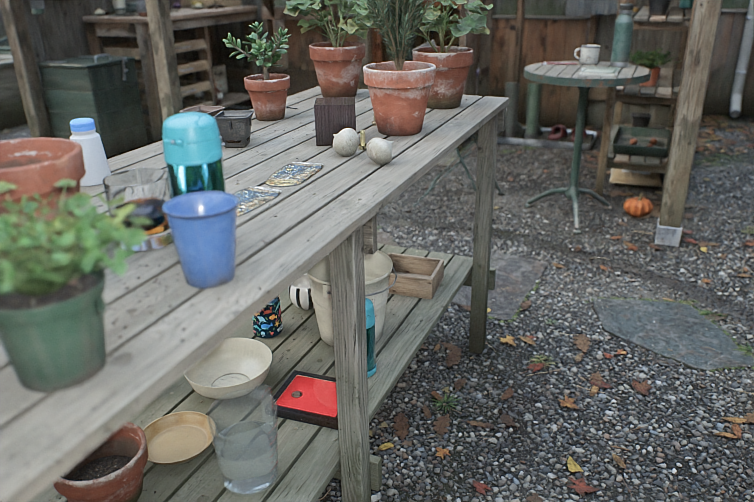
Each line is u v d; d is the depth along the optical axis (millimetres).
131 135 4294
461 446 1665
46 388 567
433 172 3860
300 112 1652
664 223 2785
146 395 578
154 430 1266
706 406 1803
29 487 474
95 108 3988
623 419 1756
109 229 593
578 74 2753
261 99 1529
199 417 1292
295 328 1639
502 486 1542
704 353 2031
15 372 573
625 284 2482
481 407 1815
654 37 4246
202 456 1214
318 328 1636
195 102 4956
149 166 1221
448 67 1583
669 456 1618
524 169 3887
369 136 1405
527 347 2098
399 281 1778
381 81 1336
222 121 1302
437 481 1559
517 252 2777
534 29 4648
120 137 4208
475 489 1534
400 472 1589
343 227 918
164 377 598
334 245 892
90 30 4365
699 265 2638
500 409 1807
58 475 498
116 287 757
